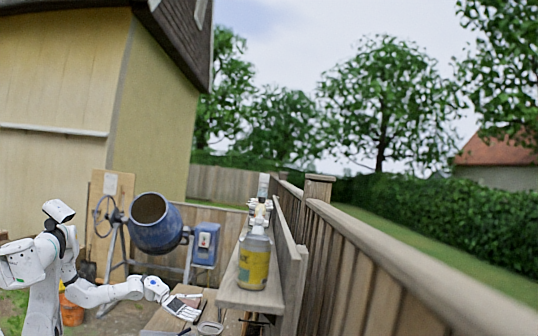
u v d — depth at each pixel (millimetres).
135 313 3012
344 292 541
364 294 437
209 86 9346
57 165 4257
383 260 389
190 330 1323
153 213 3415
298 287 611
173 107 7169
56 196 4258
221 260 3825
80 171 4256
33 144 4257
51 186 4258
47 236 933
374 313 402
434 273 289
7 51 4256
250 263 619
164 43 5486
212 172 13735
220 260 3834
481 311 190
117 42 4251
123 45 4251
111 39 4251
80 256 3503
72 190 4257
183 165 8824
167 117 6843
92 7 4195
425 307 272
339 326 528
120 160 4761
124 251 3284
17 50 4255
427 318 262
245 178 13731
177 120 7650
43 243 873
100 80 4252
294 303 611
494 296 218
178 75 7148
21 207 4260
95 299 1207
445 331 227
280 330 570
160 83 6058
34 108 4256
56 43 4253
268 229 1357
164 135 6815
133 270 3837
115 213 3114
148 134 5843
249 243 625
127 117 4803
